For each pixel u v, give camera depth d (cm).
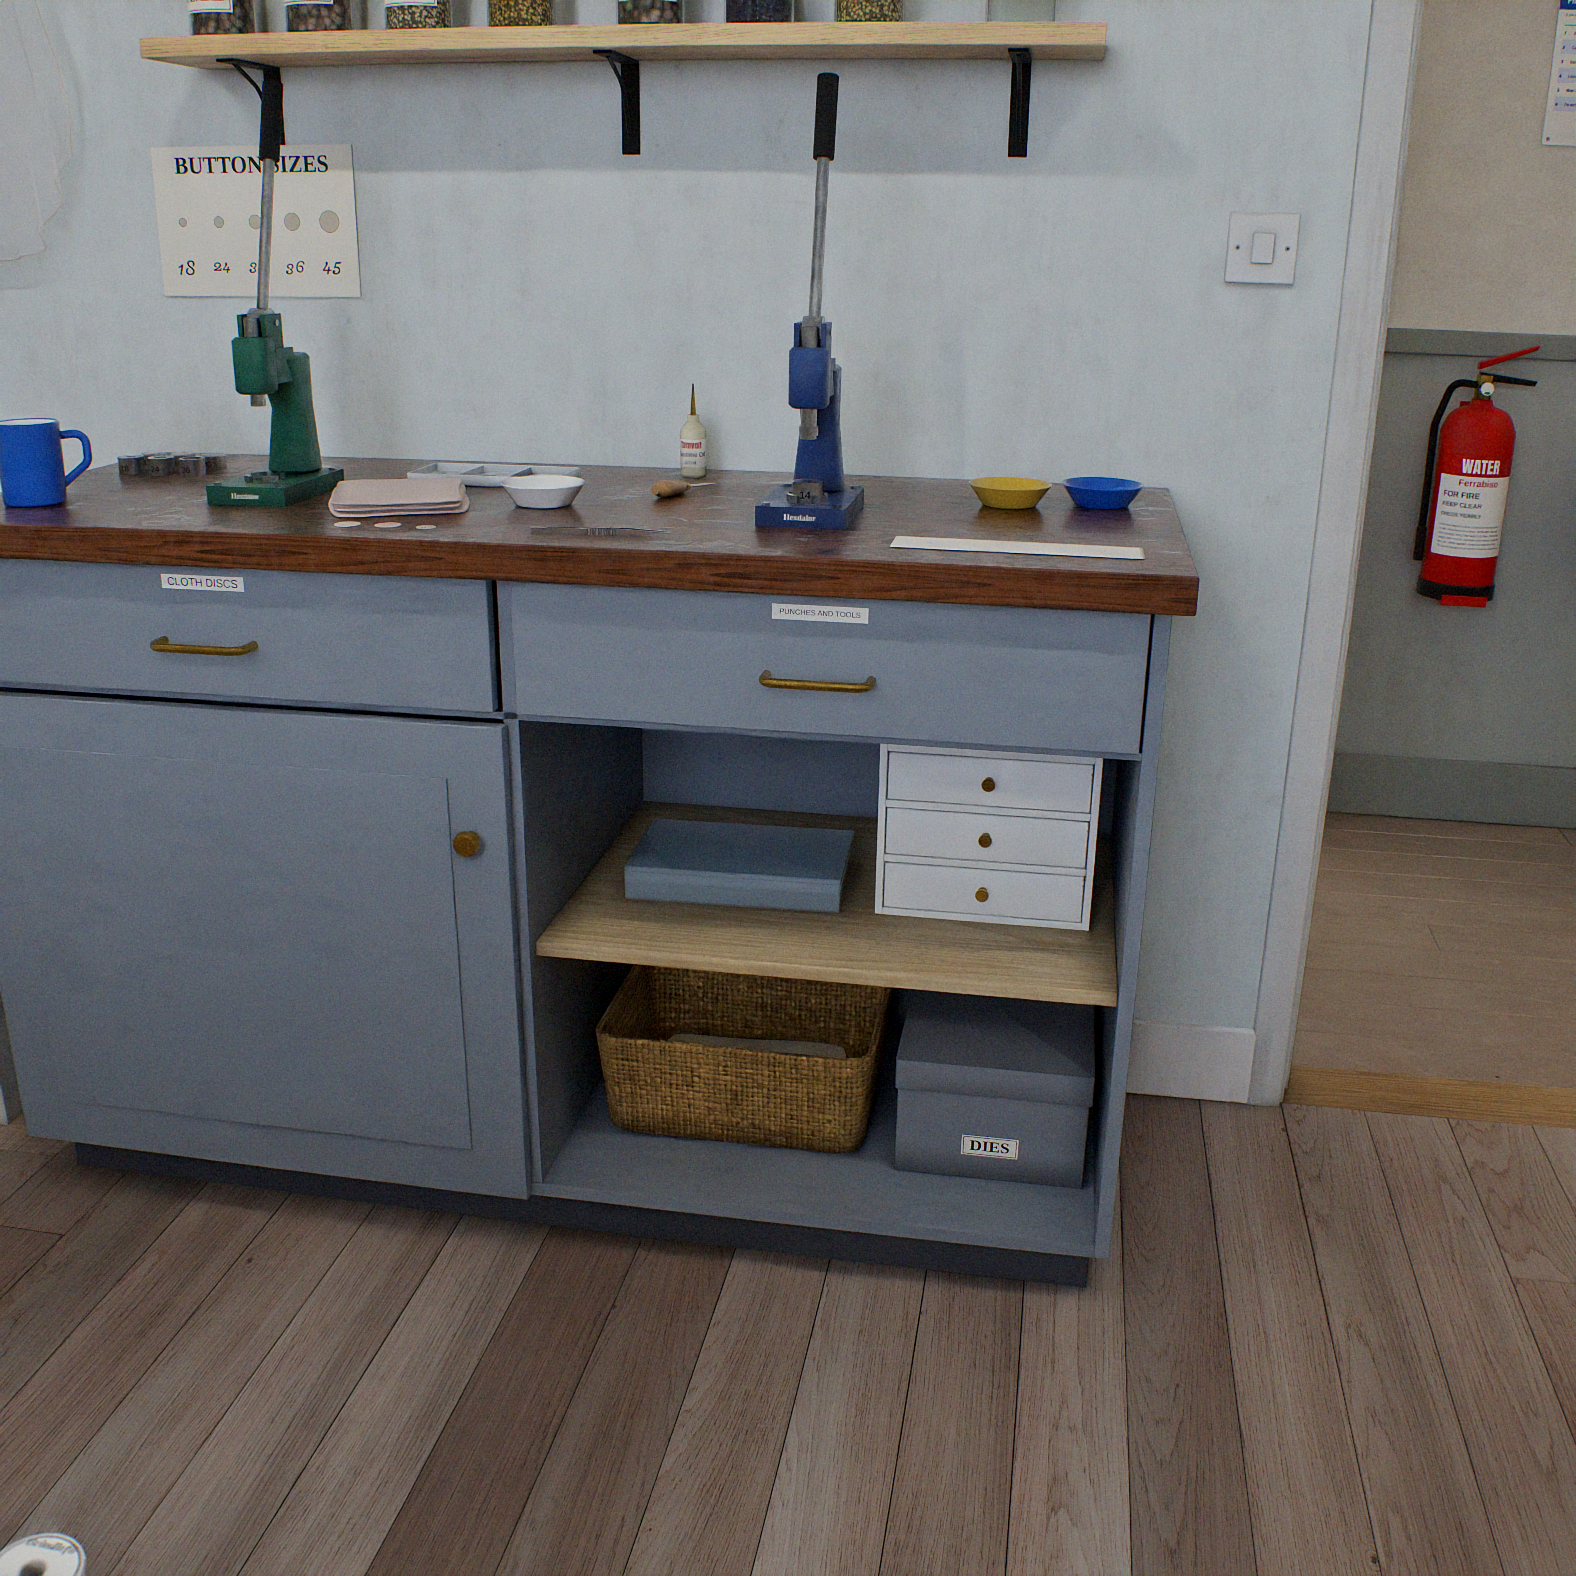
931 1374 175.5
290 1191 206.4
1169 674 213.3
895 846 189.5
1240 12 185.1
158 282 219.2
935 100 194.3
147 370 223.9
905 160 197.3
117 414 226.9
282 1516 153.7
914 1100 192.9
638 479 203.9
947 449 208.4
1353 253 190.6
